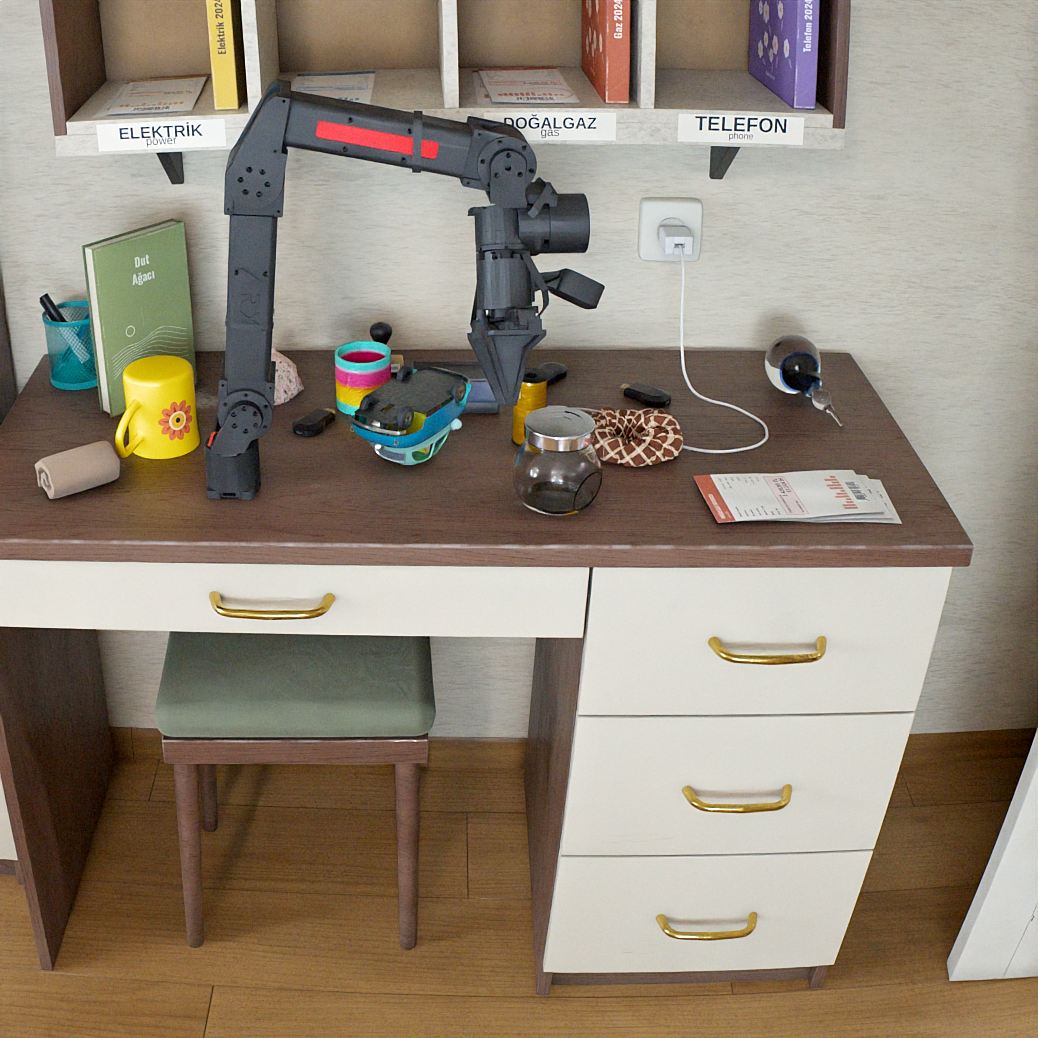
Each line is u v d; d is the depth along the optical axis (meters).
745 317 1.735
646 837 1.551
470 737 2.158
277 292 1.843
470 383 1.681
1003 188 1.565
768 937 1.604
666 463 1.483
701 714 1.450
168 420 1.581
